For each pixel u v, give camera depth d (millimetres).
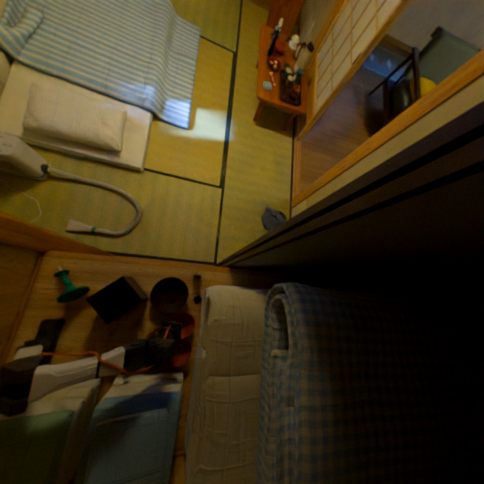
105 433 630
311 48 1972
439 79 2660
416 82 2393
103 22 1847
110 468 621
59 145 1580
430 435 460
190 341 961
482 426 532
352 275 1146
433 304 606
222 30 2397
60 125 1490
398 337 495
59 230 1535
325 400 396
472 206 248
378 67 3212
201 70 2209
